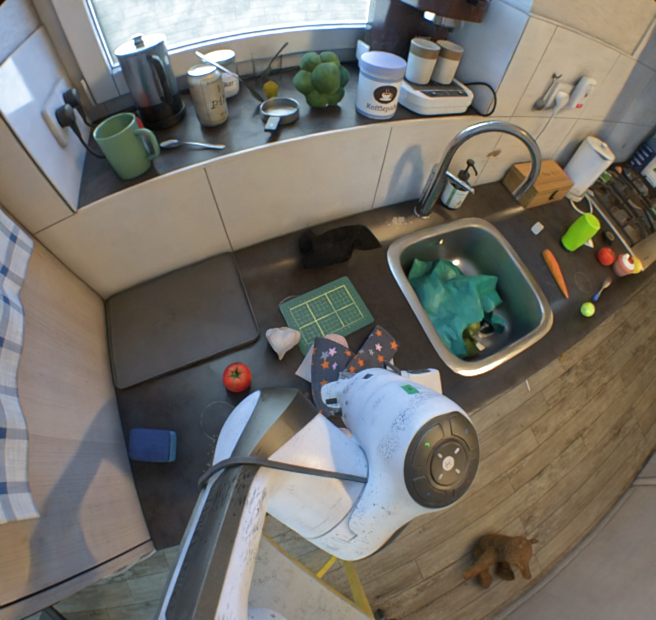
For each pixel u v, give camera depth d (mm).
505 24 441
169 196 505
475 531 1242
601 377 1620
